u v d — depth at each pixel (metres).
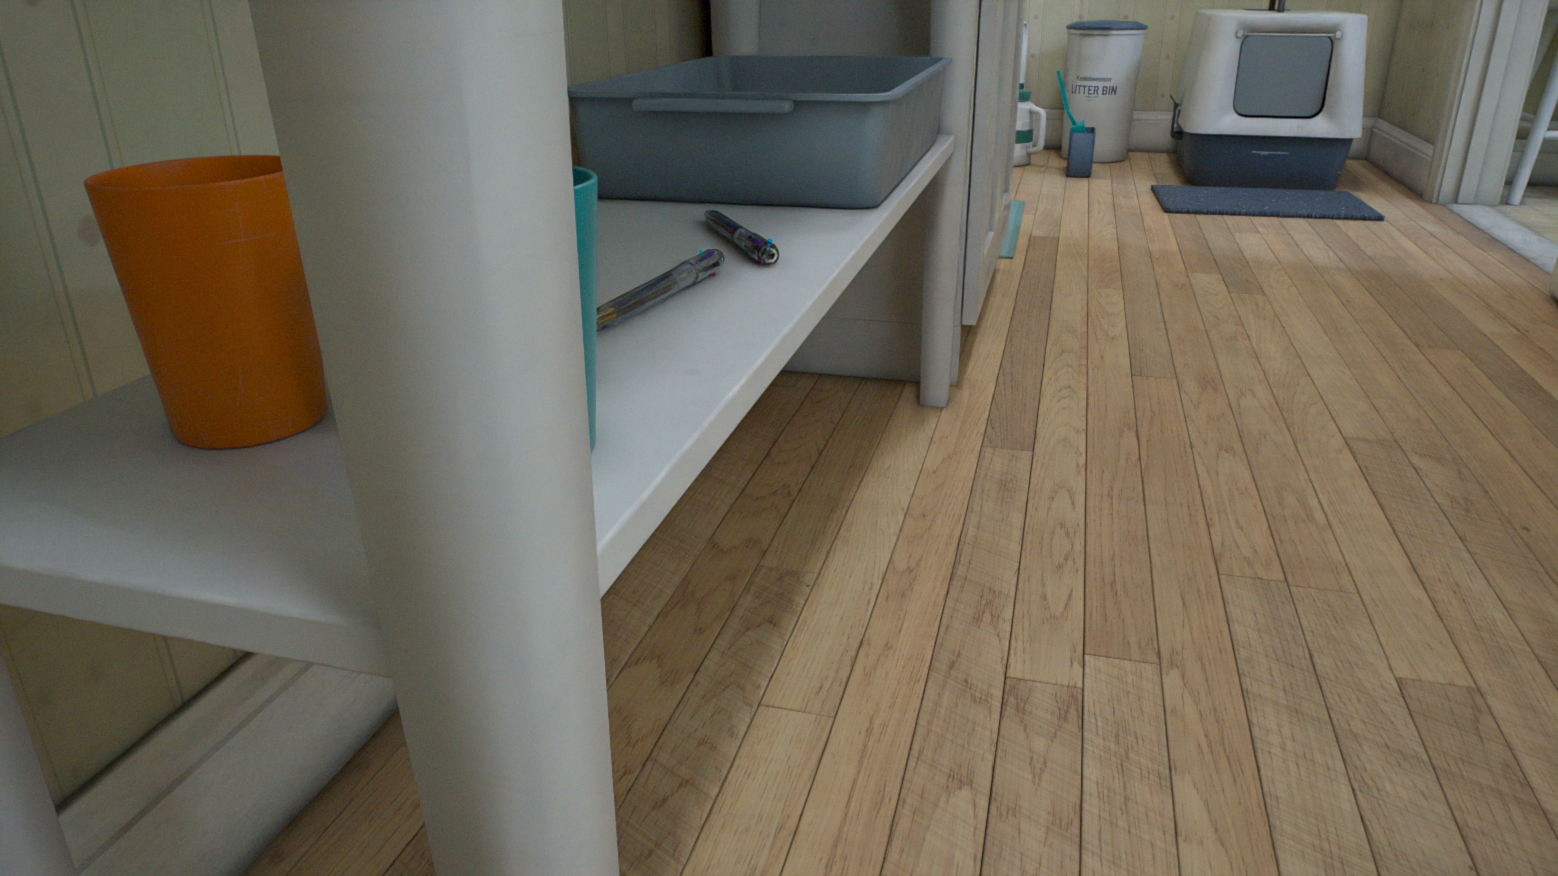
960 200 1.199
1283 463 1.144
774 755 0.722
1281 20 2.456
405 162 0.214
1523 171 2.396
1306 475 1.115
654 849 0.645
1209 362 1.445
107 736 0.541
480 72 0.210
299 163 0.221
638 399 0.439
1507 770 0.695
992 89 1.239
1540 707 0.755
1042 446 1.193
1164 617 0.872
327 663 0.297
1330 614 0.871
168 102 0.540
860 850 0.642
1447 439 1.199
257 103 0.600
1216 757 0.714
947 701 0.774
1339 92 2.465
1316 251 2.022
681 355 0.490
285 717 0.654
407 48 0.204
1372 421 1.248
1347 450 1.173
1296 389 1.347
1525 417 1.253
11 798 0.398
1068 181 2.736
